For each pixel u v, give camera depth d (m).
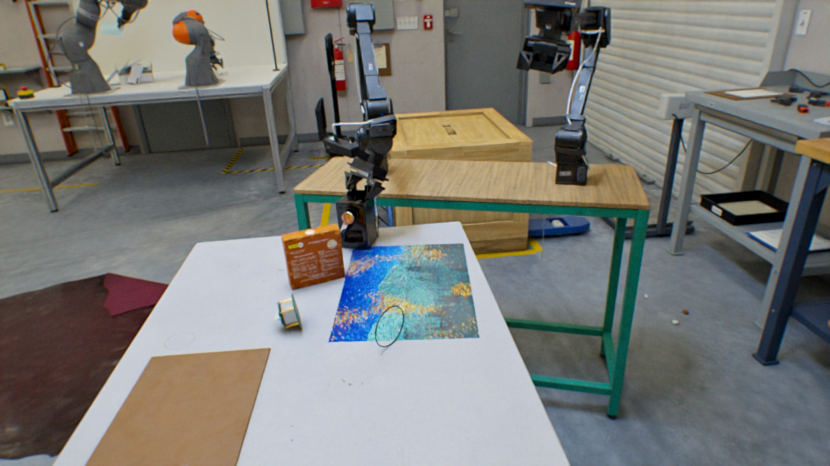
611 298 2.034
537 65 1.239
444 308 1.109
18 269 3.149
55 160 5.432
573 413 1.884
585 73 1.671
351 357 0.973
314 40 5.206
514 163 1.918
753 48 2.906
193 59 3.745
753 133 2.243
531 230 3.155
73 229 3.688
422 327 1.050
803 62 2.643
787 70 2.651
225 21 4.772
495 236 3.017
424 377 0.913
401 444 0.779
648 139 4.055
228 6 4.724
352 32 1.662
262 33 4.849
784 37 2.707
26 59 5.019
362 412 0.843
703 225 3.273
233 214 3.808
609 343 2.028
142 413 0.859
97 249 3.361
